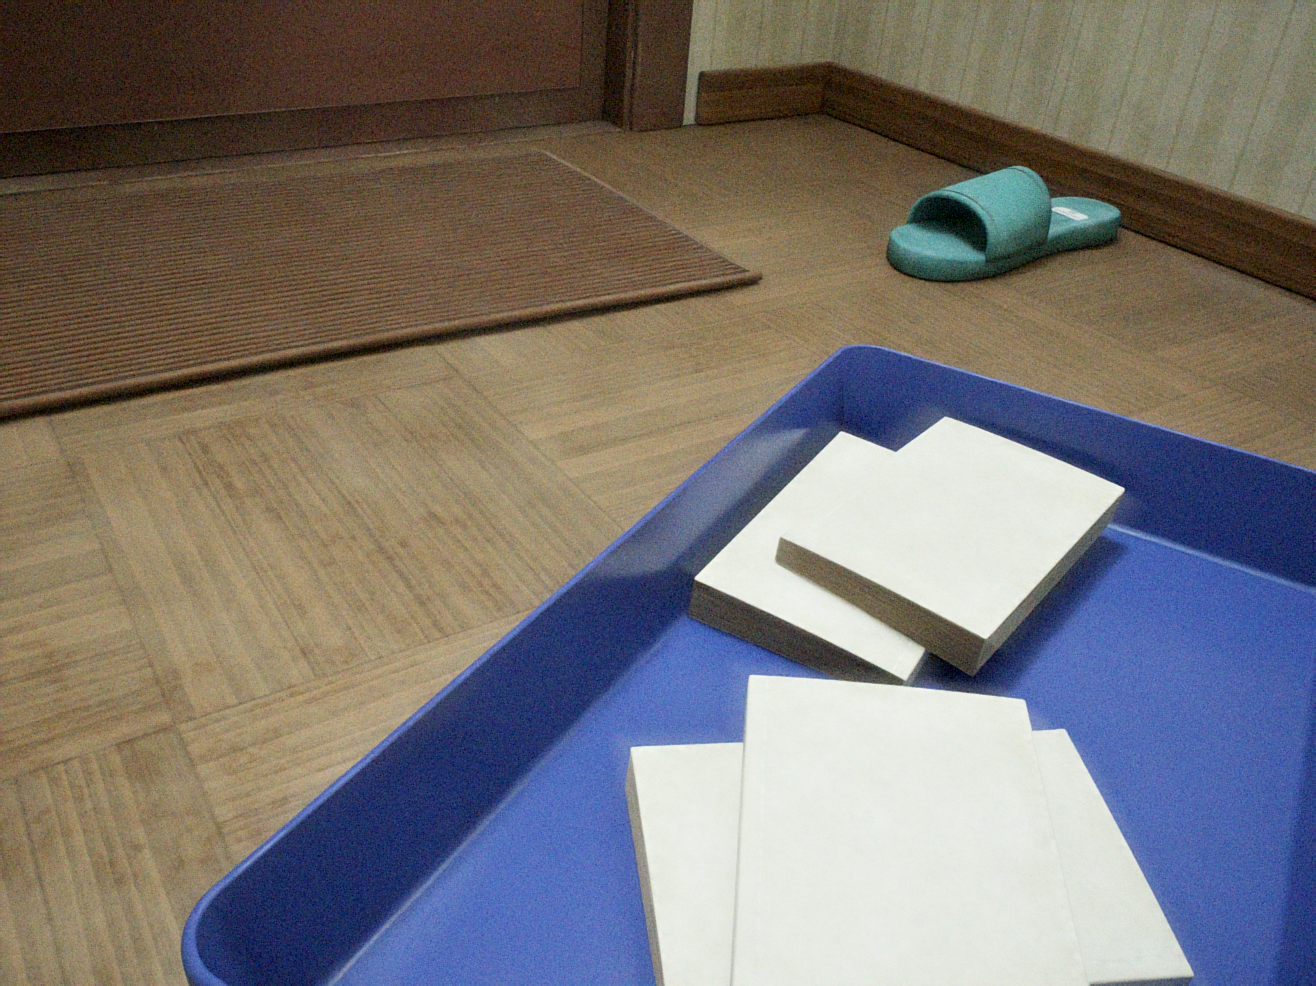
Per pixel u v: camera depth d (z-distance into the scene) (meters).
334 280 0.850
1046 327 0.878
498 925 0.390
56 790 0.433
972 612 0.498
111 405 0.685
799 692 0.438
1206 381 0.813
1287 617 0.570
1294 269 0.970
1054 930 0.354
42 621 0.515
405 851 0.393
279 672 0.496
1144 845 0.438
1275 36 0.950
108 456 0.636
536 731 0.451
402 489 0.627
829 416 0.663
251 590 0.543
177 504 0.601
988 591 0.512
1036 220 0.969
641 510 0.624
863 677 0.501
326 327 0.778
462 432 0.684
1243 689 0.520
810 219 1.062
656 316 0.849
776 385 0.764
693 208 1.067
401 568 0.566
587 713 0.479
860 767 0.407
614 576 0.484
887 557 0.526
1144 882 0.399
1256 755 0.484
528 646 0.438
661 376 0.765
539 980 0.373
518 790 0.442
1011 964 0.344
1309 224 0.951
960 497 0.577
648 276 0.894
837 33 1.371
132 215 0.939
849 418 0.687
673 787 0.416
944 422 0.648
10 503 0.592
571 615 0.460
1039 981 0.340
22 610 0.521
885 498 0.571
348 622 0.528
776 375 0.777
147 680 0.487
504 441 0.678
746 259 0.962
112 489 0.609
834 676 0.509
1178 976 0.372
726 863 0.391
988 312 0.897
